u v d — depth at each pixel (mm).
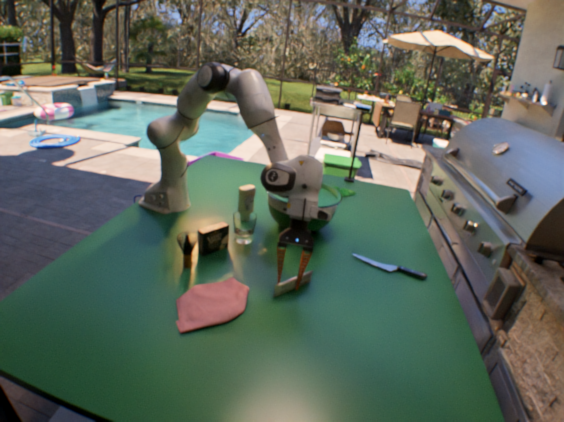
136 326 777
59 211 2631
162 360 699
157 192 1335
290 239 944
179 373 675
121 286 901
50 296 814
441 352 805
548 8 3399
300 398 656
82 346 691
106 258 1008
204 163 1964
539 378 704
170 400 612
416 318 923
